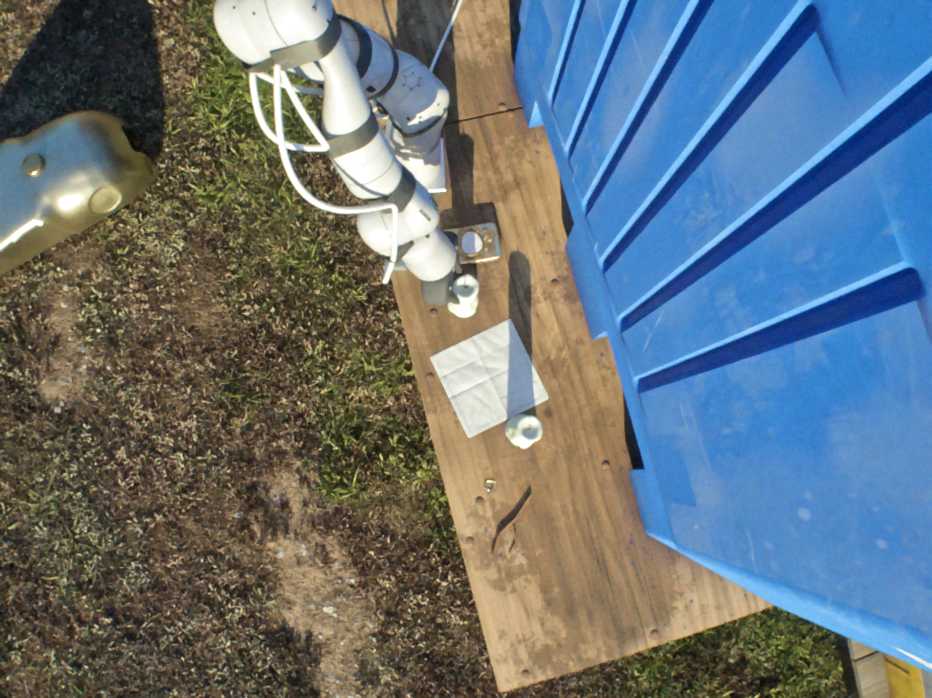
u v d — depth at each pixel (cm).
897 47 37.7
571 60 100.1
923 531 46.6
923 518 46.4
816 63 46.1
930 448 44.2
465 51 146.2
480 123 143.9
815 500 62.2
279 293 195.7
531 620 130.6
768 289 62.2
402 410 192.9
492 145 143.3
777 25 49.3
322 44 71.9
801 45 49.0
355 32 86.7
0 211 173.5
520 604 131.0
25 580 181.7
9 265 189.5
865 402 51.1
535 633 130.3
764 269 62.0
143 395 191.0
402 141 118.5
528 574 131.8
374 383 192.5
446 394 136.0
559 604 131.2
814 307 56.5
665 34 68.3
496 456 134.7
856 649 131.6
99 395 190.5
